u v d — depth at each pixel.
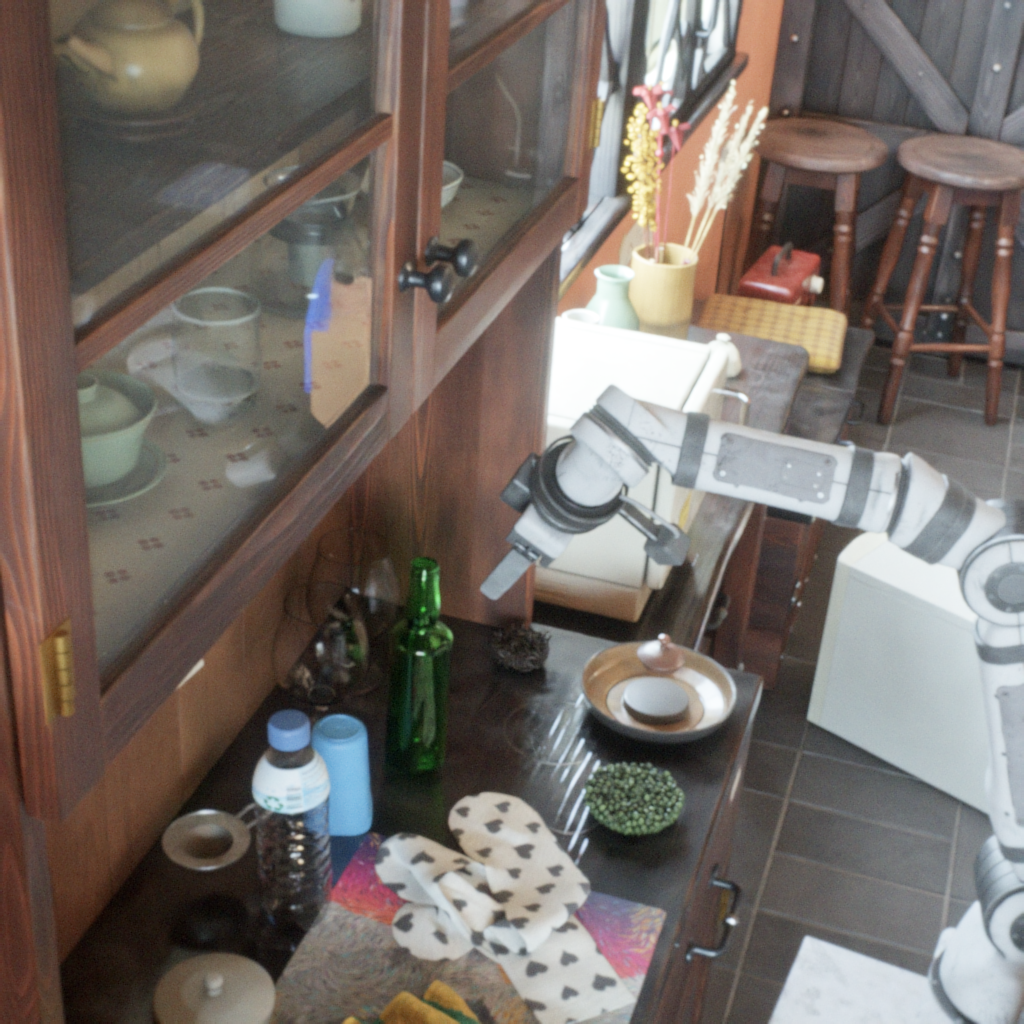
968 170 4.079
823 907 2.800
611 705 1.762
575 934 1.468
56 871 1.362
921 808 3.040
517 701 1.767
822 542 3.832
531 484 1.229
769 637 3.178
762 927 2.749
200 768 1.610
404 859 1.519
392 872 1.525
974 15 4.345
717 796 1.656
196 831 1.496
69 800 0.830
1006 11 4.283
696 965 1.818
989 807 1.260
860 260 4.741
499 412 1.751
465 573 1.861
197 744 1.590
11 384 0.707
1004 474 4.190
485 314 1.366
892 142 4.530
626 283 2.529
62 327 0.728
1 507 0.741
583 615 2.072
